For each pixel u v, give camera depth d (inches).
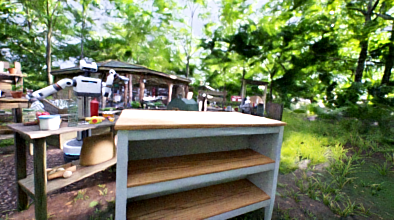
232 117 48.68
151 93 600.50
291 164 96.41
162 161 39.79
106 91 75.86
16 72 88.23
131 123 27.91
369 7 411.40
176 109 103.84
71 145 77.12
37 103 54.10
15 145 44.03
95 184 61.84
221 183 52.36
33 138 37.72
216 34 744.80
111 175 69.27
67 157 75.06
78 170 52.72
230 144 52.08
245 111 281.64
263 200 45.40
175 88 537.33
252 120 44.60
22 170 45.50
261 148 50.93
